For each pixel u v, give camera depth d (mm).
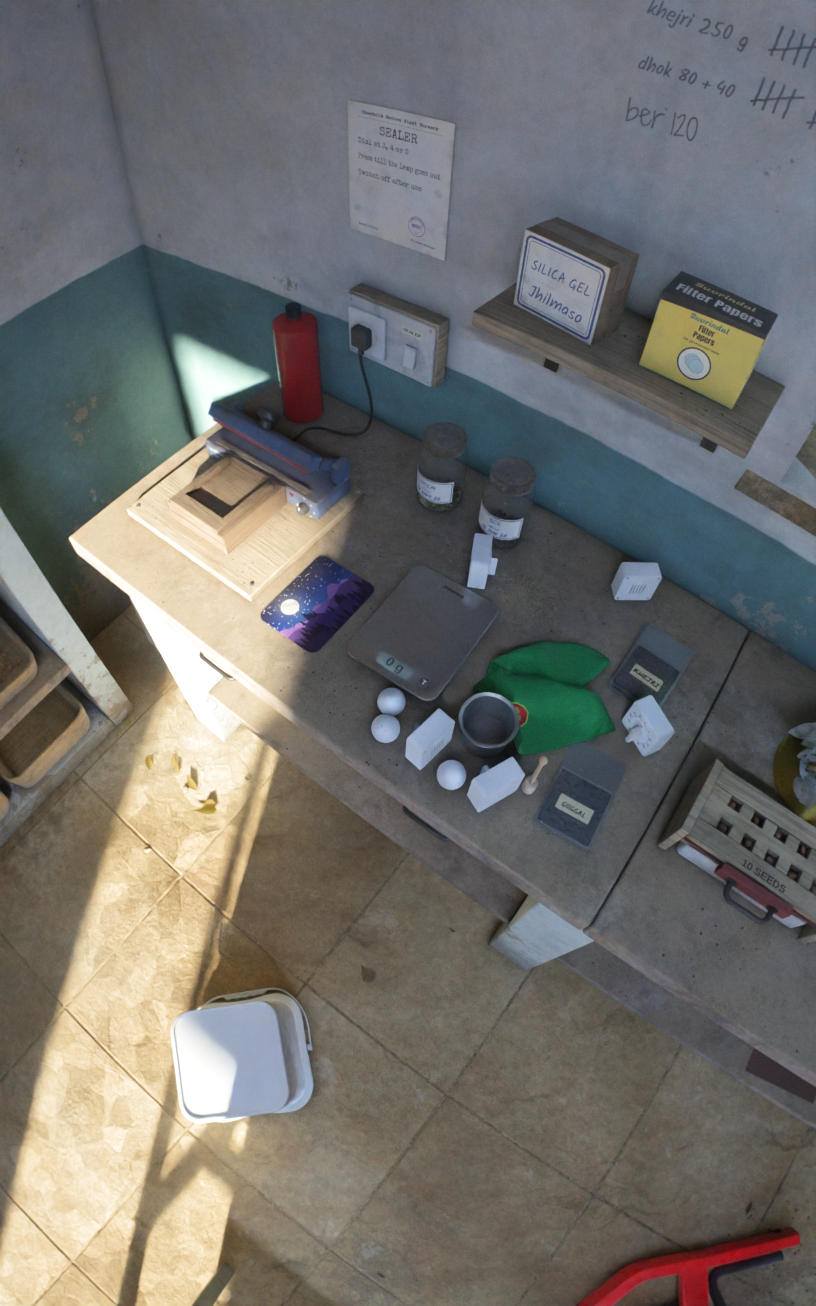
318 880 1697
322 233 1067
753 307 675
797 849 842
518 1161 1362
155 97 1013
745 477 918
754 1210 1281
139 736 1879
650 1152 1369
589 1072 1472
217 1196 1291
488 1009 1547
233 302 1352
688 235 717
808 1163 1333
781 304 707
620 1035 1517
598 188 741
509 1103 1433
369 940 1625
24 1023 1455
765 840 835
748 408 744
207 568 1120
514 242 874
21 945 1555
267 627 1078
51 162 1070
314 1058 1472
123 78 1011
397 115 811
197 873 1689
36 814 1740
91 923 1602
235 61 870
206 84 935
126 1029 1475
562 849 911
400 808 1519
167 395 1743
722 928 856
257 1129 1379
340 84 818
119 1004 1504
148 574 1125
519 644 1080
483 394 1132
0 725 1446
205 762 1849
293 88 862
